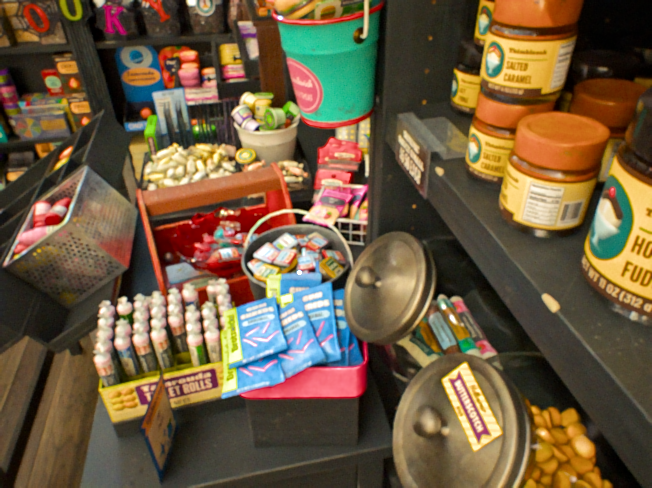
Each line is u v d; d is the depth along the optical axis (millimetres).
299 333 647
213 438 756
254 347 634
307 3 528
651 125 268
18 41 1997
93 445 754
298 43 539
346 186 1105
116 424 742
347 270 821
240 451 738
